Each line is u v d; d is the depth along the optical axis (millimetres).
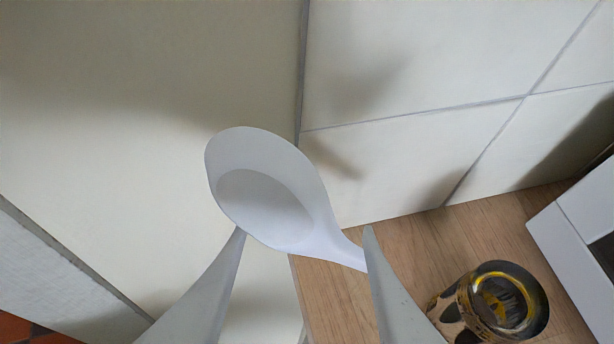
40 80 149
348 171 261
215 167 142
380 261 158
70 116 168
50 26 133
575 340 312
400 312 130
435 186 323
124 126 181
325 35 160
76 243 258
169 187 232
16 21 129
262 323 618
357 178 273
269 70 176
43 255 243
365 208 322
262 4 147
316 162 241
